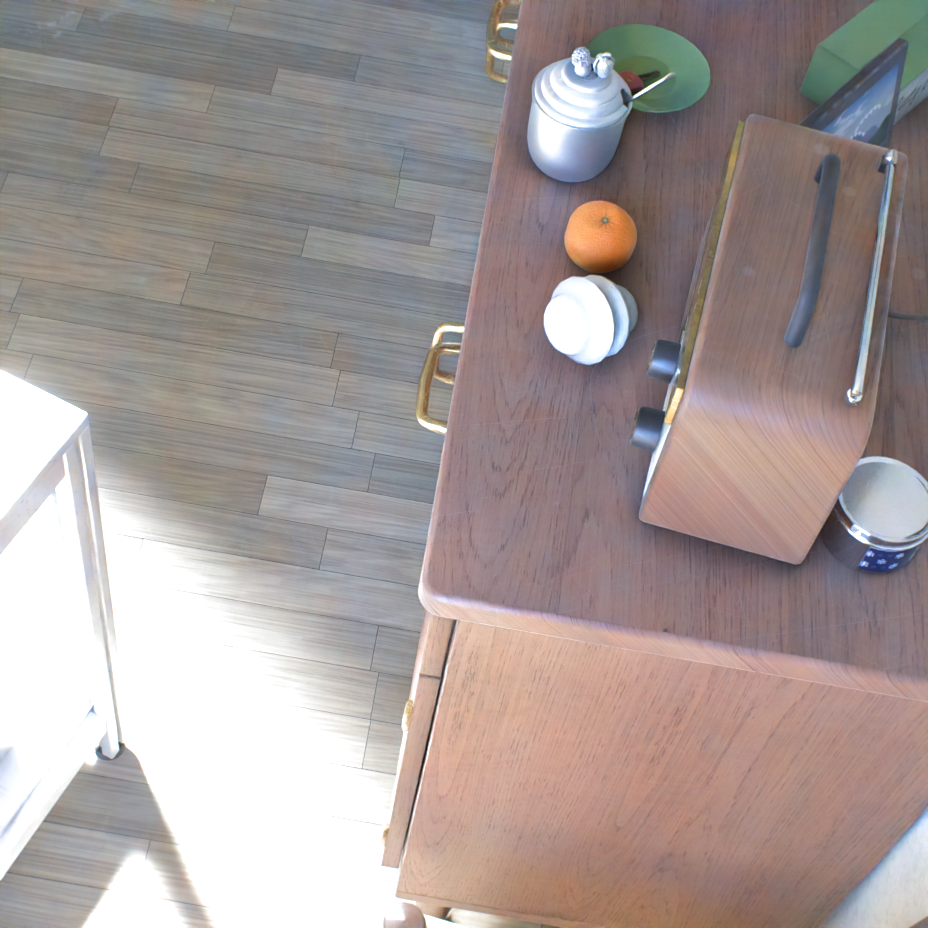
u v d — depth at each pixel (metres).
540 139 1.426
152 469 2.280
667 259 1.419
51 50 2.749
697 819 1.495
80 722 1.888
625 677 1.293
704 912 1.681
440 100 2.781
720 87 1.557
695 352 1.122
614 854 1.589
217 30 2.823
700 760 1.395
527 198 1.443
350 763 2.054
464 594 1.199
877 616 1.227
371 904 1.952
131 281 2.474
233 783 2.022
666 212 1.452
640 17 1.605
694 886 1.627
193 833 1.979
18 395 1.465
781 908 1.643
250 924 1.922
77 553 1.598
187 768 2.027
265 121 2.705
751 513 1.188
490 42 1.729
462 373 1.321
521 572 1.216
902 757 1.339
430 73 2.817
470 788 1.509
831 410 1.103
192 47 2.791
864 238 1.199
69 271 2.472
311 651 2.141
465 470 1.264
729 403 1.107
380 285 2.523
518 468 1.271
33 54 2.739
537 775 1.466
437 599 1.198
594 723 1.366
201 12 2.845
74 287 2.455
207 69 2.763
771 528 1.196
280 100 2.738
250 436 2.331
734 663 1.211
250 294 2.484
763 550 1.221
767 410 1.105
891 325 1.402
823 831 1.478
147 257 2.505
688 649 1.203
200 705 2.078
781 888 1.600
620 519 1.253
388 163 2.679
